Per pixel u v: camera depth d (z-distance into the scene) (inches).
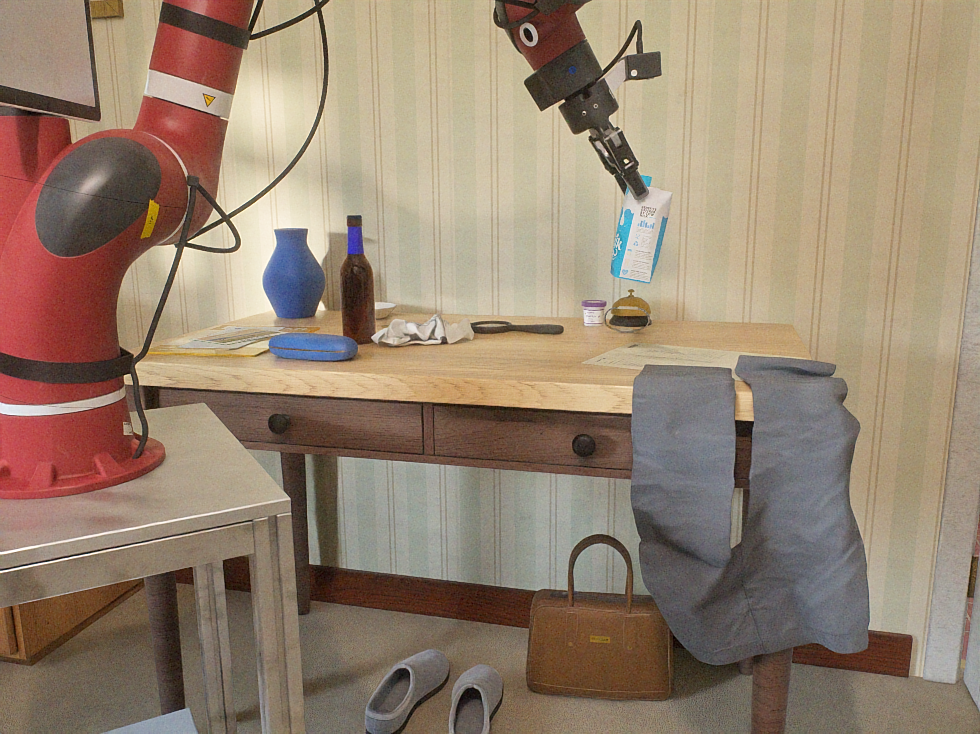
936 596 66.25
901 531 66.52
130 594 83.64
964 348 61.93
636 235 46.52
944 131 59.85
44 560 29.73
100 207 33.10
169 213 36.25
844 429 41.87
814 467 42.68
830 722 62.84
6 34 31.13
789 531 43.93
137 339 82.06
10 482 34.86
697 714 63.98
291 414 52.39
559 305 70.05
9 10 31.37
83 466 35.62
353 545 80.44
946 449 64.33
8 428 35.02
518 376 47.45
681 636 47.29
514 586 76.75
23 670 70.97
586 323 64.58
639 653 64.17
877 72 60.19
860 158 61.66
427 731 62.34
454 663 71.27
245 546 33.33
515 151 68.31
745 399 43.25
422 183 70.98
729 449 43.45
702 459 44.18
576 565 74.65
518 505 74.92
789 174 63.17
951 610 66.17
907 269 62.39
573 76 43.74
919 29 58.93
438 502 77.01
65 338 34.20
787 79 61.84
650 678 64.46
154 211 35.20
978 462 63.33
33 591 29.76
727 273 65.90
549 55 43.49
